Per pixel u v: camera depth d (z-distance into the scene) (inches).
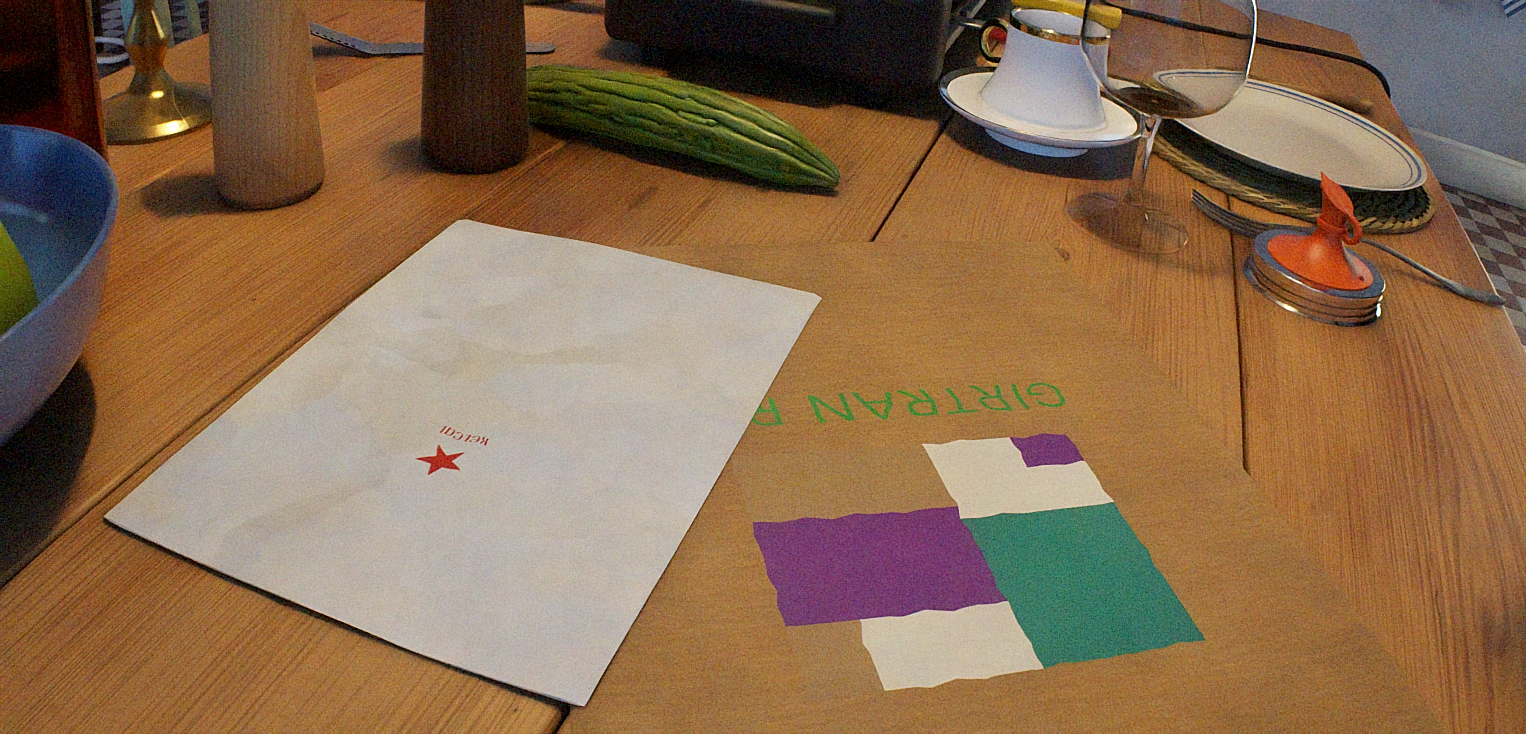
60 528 12.28
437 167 21.93
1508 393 17.94
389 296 17.41
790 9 25.20
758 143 21.82
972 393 16.41
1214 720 11.27
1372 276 20.20
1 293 12.23
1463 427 16.81
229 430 14.19
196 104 23.40
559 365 16.09
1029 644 12.21
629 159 22.91
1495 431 16.78
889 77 25.99
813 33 26.09
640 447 14.67
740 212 21.16
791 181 22.12
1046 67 24.24
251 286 17.55
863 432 15.44
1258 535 14.01
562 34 30.11
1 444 11.25
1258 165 24.56
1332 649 12.20
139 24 22.26
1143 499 14.59
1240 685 11.73
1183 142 26.66
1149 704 11.48
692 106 22.07
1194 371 17.63
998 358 17.31
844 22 25.71
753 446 14.99
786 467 14.67
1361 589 13.25
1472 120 115.74
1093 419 16.13
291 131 19.53
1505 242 106.59
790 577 12.92
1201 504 14.56
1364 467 15.63
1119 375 17.20
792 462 14.77
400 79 26.35
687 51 27.58
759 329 17.35
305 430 14.41
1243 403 17.10
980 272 19.70
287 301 17.24
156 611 11.38
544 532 13.13
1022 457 15.22
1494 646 12.29
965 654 12.04
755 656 11.83
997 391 16.51
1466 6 109.97
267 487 13.32
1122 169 25.02
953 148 24.98
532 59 28.10
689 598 12.50
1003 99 24.98
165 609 11.43
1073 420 16.05
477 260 18.60
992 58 26.42
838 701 11.36
